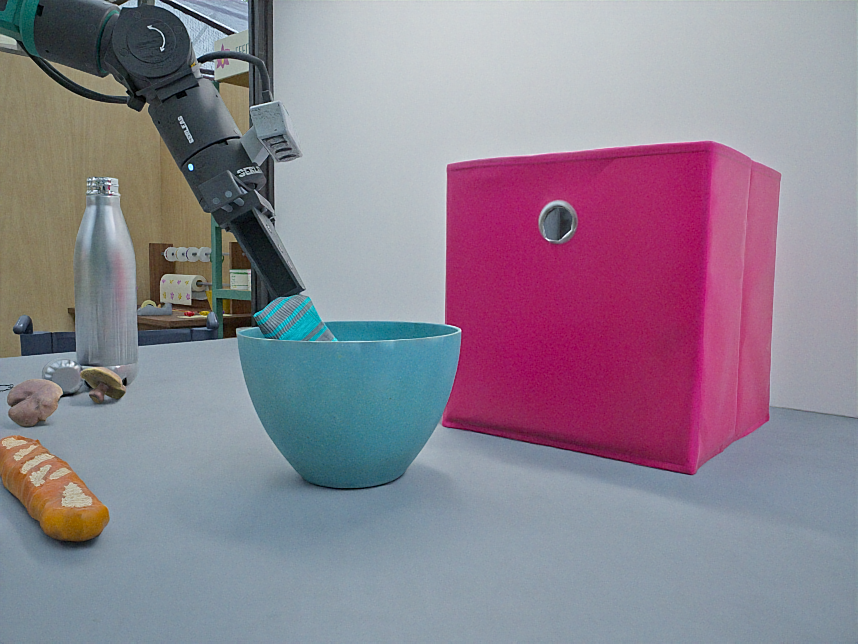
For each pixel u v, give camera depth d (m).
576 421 0.654
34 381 0.758
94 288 0.921
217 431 0.725
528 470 0.601
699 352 0.584
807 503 0.526
